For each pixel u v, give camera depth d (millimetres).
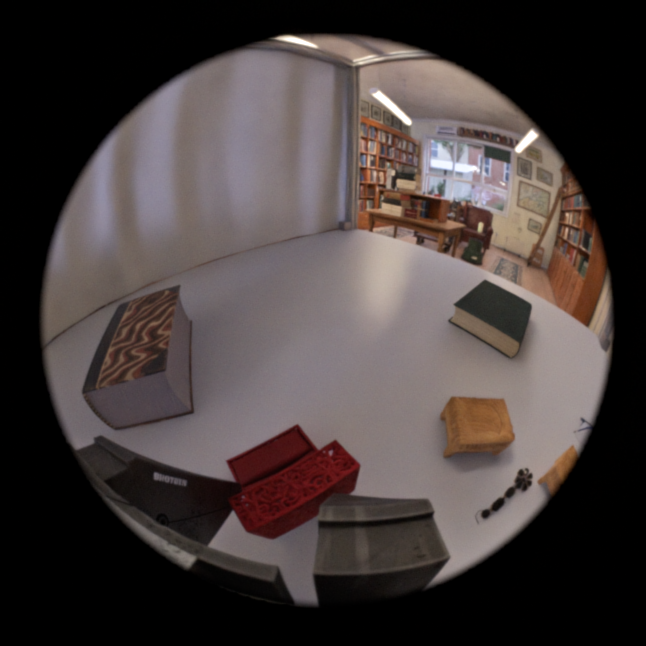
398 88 2783
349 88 553
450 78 1676
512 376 249
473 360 283
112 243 376
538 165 2792
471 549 85
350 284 471
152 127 291
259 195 621
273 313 380
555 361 259
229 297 428
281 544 113
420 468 169
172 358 219
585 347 274
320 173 723
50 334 269
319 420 219
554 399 198
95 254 350
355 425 213
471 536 98
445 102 2871
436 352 300
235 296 431
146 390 173
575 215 1656
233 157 507
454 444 160
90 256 339
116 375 155
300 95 499
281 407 231
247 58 296
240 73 334
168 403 194
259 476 151
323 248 678
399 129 4692
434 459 174
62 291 286
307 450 174
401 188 2353
